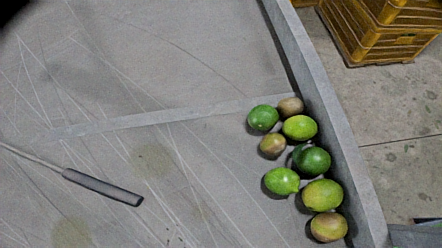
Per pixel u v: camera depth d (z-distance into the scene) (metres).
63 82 0.474
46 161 0.407
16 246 0.375
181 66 0.481
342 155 0.355
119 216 0.393
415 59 1.337
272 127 0.439
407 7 0.842
